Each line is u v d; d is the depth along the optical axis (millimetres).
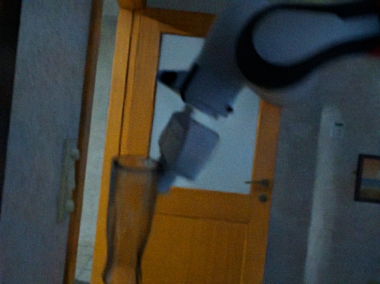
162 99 1874
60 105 757
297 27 336
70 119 840
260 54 346
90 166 3479
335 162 2166
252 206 1863
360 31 331
